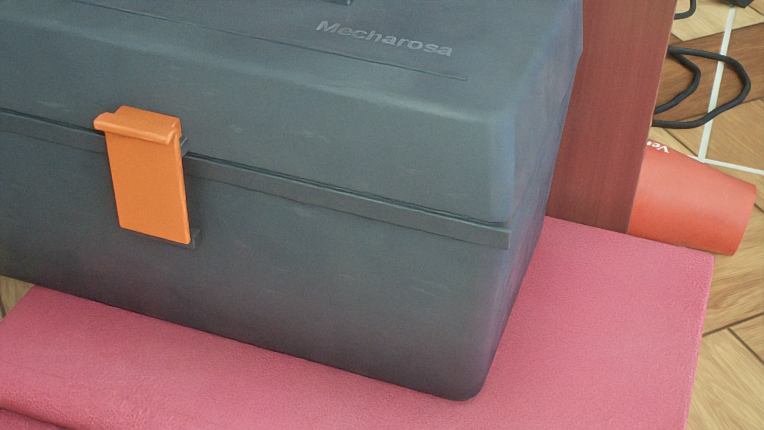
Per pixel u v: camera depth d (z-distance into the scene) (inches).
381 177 18.75
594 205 27.00
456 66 18.71
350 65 18.64
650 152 28.47
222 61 18.73
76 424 21.95
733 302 27.99
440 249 19.32
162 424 21.44
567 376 22.67
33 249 23.37
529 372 22.72
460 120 17.72
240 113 19.06
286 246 20.62
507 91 18.12
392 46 19.19
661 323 24.00
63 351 22.80
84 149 20.81
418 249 19.51
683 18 39.54
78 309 23.81
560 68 20.97
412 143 18.22
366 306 20.94
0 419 23.07
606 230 26.53
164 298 22.91
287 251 20.70
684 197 28.07
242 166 19.67
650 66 24.27
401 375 21.89
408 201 18.81
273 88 18.58
